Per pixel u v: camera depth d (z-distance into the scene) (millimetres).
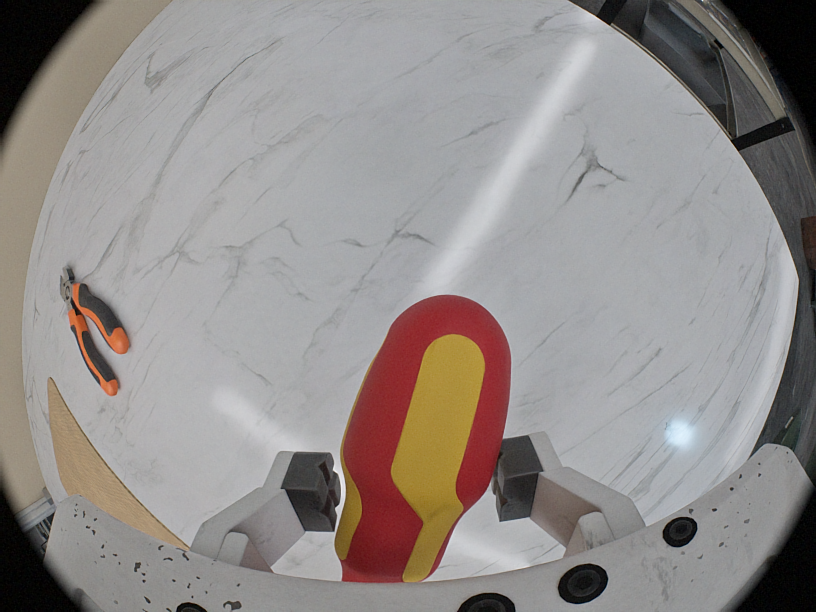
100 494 267
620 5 363
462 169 225
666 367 224
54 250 253
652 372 225
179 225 238
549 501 71
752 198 204
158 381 248
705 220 213
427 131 224
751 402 218
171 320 243
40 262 257
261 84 228
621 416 228
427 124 224
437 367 71
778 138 778
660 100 208
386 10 218
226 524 60
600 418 230
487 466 72
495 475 88
